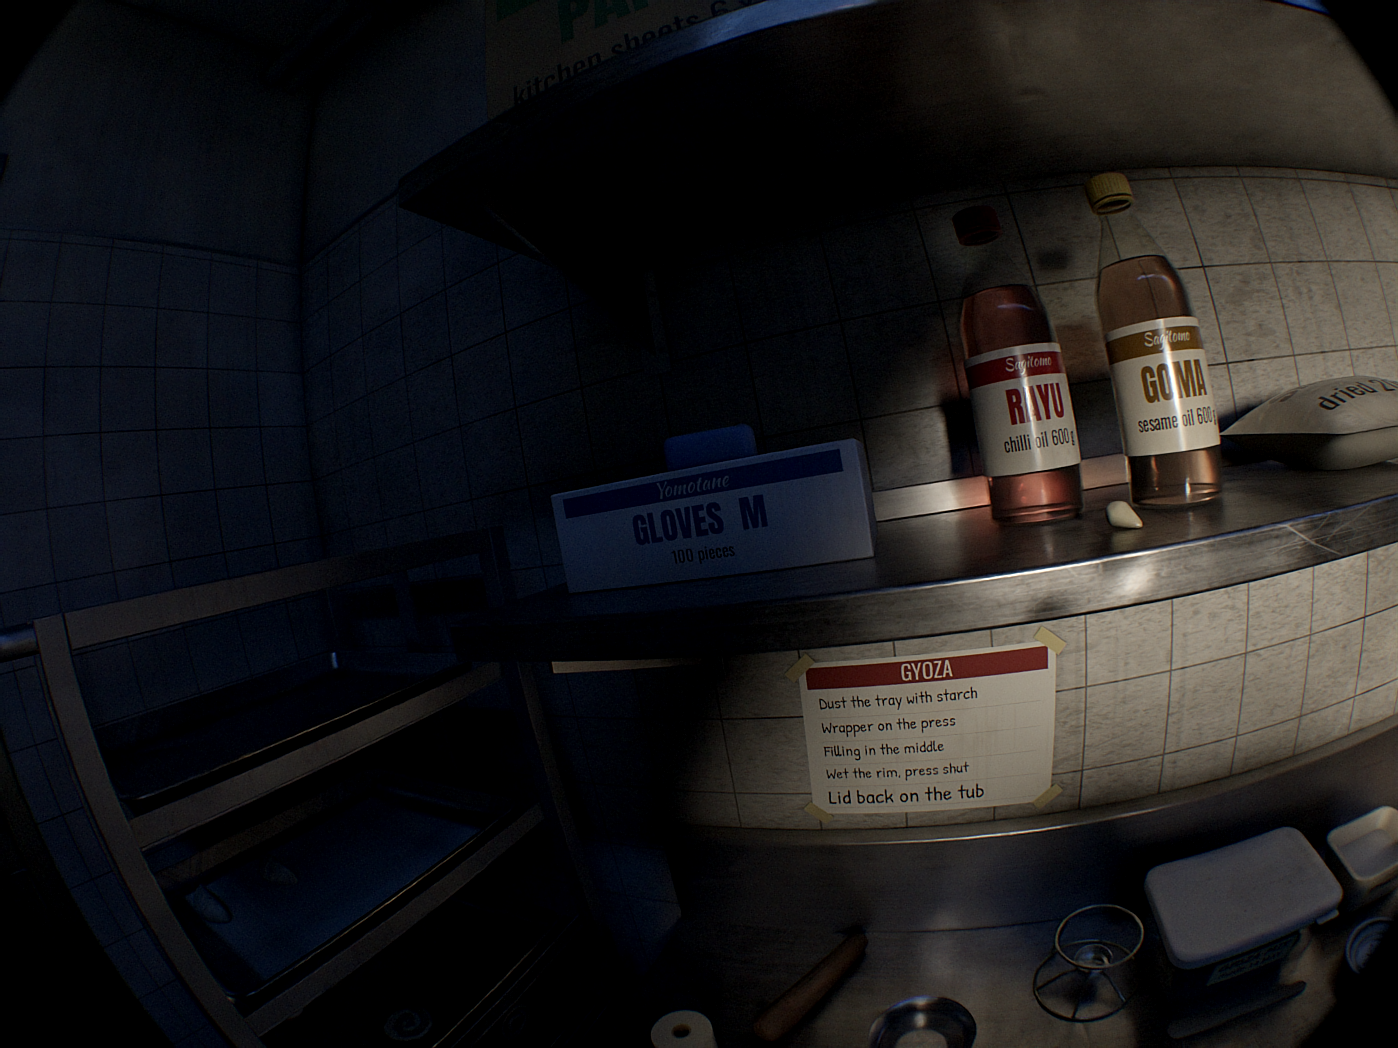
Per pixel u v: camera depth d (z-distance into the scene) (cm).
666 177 41.4
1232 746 41.1
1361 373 31.1
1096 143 36.2
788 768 61.1
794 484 36.2
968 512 47.9
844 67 28.7
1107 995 33.1
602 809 71.6
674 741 66.1
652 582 40.0
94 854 37.4
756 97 31.8
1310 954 20.3
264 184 77.3
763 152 39.3
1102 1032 28.9
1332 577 35.2
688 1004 49.3
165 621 27.5
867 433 54.5
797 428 57.0
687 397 61.0
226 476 72.4
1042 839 47.9
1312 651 36.5
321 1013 42.3
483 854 53.3
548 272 65.9
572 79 29.5
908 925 54.2
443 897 46.6
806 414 56.5
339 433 84.2
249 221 75.3
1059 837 47.1
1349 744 31.8
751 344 57.8
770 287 56.3
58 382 44.1
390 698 49.4
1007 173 43.8
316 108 85.1
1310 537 17.3
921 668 54.6
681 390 61.1
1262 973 23.1
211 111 62.6
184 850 51.5
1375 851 22.3
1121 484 44.6
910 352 52.0
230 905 39.8
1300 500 20.2
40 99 27.9
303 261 86.2
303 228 86.7
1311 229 31.4
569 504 41.5
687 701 64.9
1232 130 28.2
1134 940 38.4
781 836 60.3
